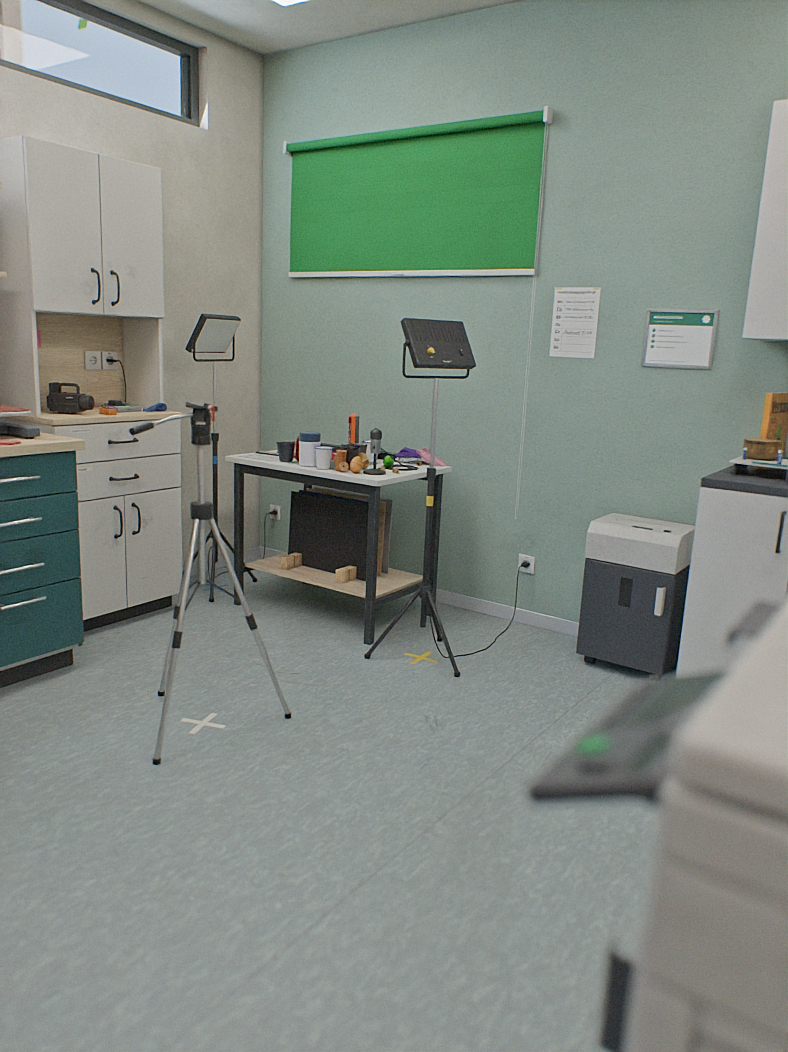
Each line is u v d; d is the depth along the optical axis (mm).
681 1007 703
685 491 3418
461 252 3821
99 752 2576
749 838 646
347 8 3659
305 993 1665
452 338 3207
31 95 3353
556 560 3806
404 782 2480
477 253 3775
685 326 3311
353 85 4039
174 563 3861
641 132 3297
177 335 4157
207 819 2246
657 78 3231
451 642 3664
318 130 4200
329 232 4238
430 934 1847
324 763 2570
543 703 3077
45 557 2985
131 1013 1597
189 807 2299
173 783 2418
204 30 3994
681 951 695
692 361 3317
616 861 2142
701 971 687
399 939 1827
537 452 3777
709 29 3099
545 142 3518
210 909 1896
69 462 3003
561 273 3579
